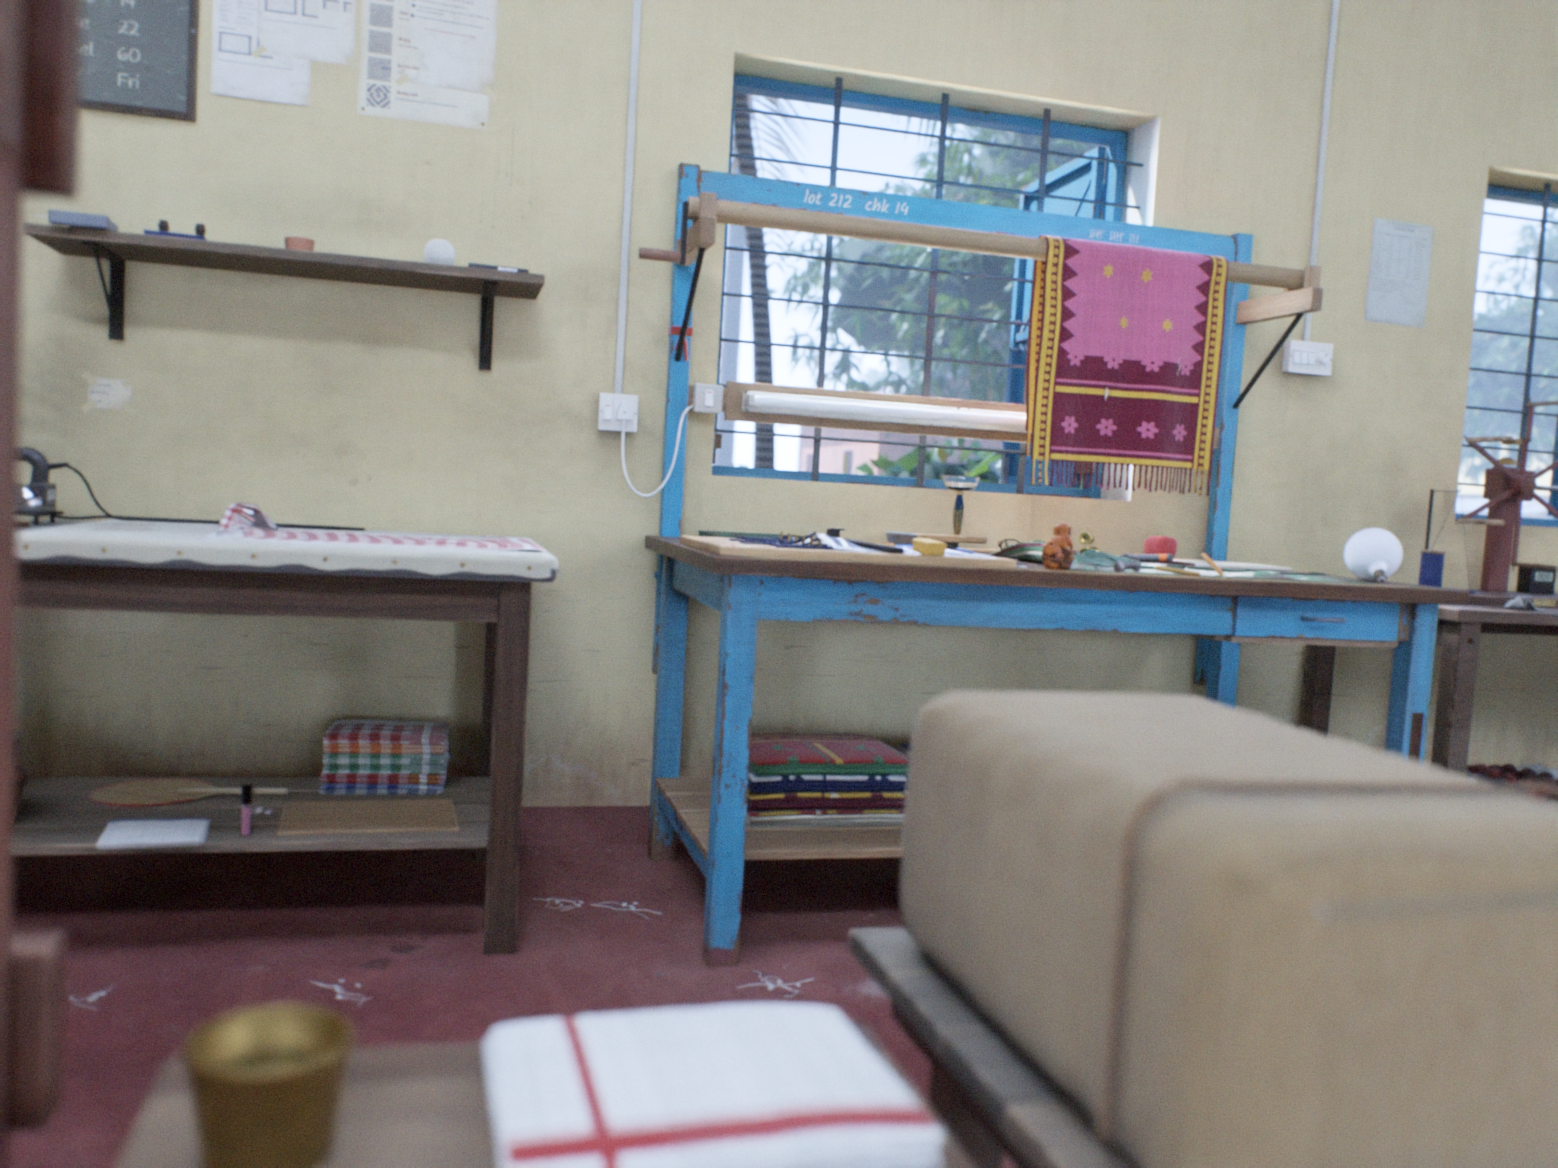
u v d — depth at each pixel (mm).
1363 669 3829
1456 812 942
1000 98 3443
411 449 3075
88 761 2949
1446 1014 910
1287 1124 884
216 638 2998
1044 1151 1010
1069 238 3136
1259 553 3703
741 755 2456
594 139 3124
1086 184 3822
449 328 3074
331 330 3006
